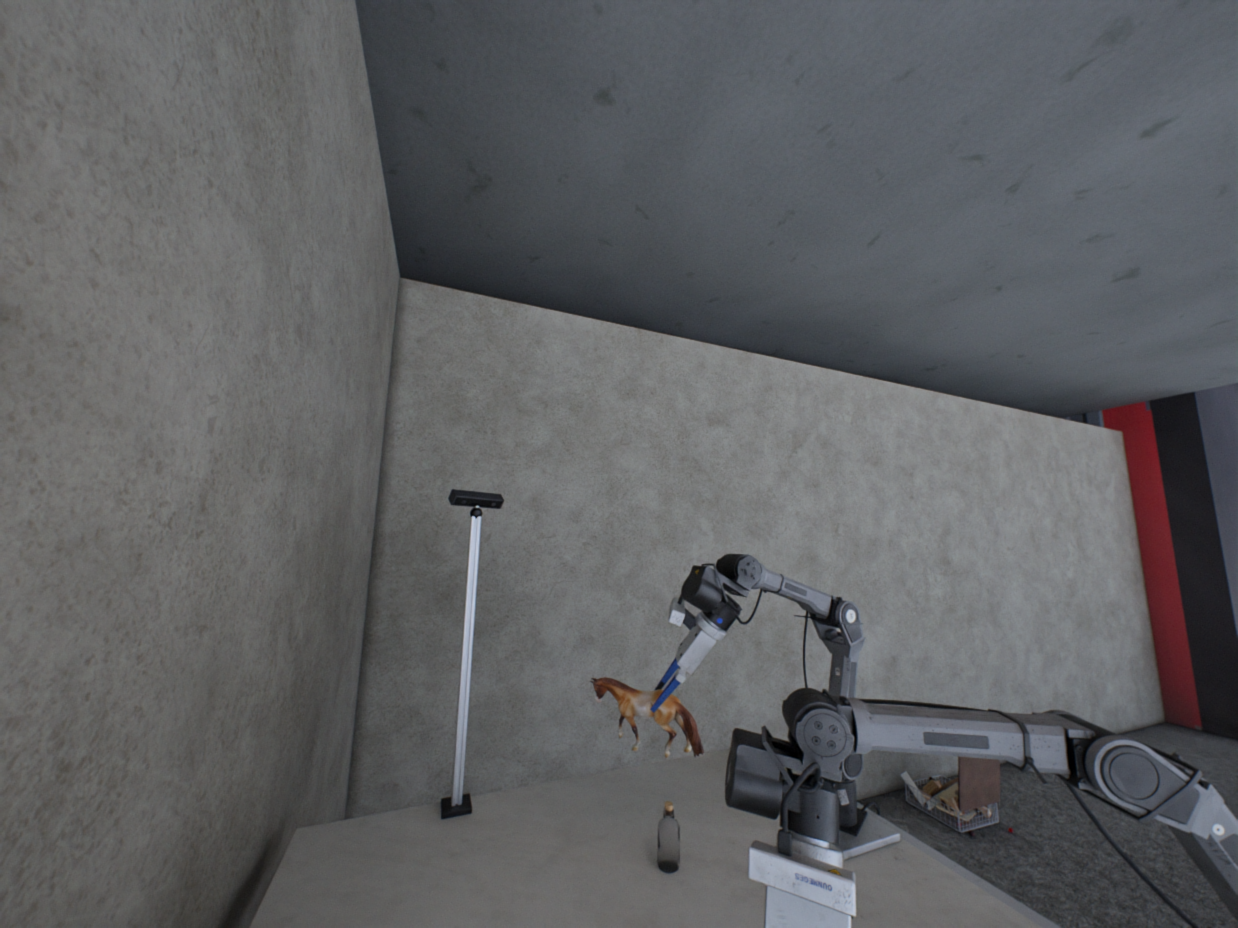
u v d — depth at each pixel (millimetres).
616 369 2350
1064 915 1778
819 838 451
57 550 331
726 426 2564
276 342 701
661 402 2425
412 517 1899
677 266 2287
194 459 500
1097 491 3956
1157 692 3890
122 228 370
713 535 2437
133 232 382
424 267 2340
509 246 2160
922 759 2786
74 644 354
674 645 2268
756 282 2411
